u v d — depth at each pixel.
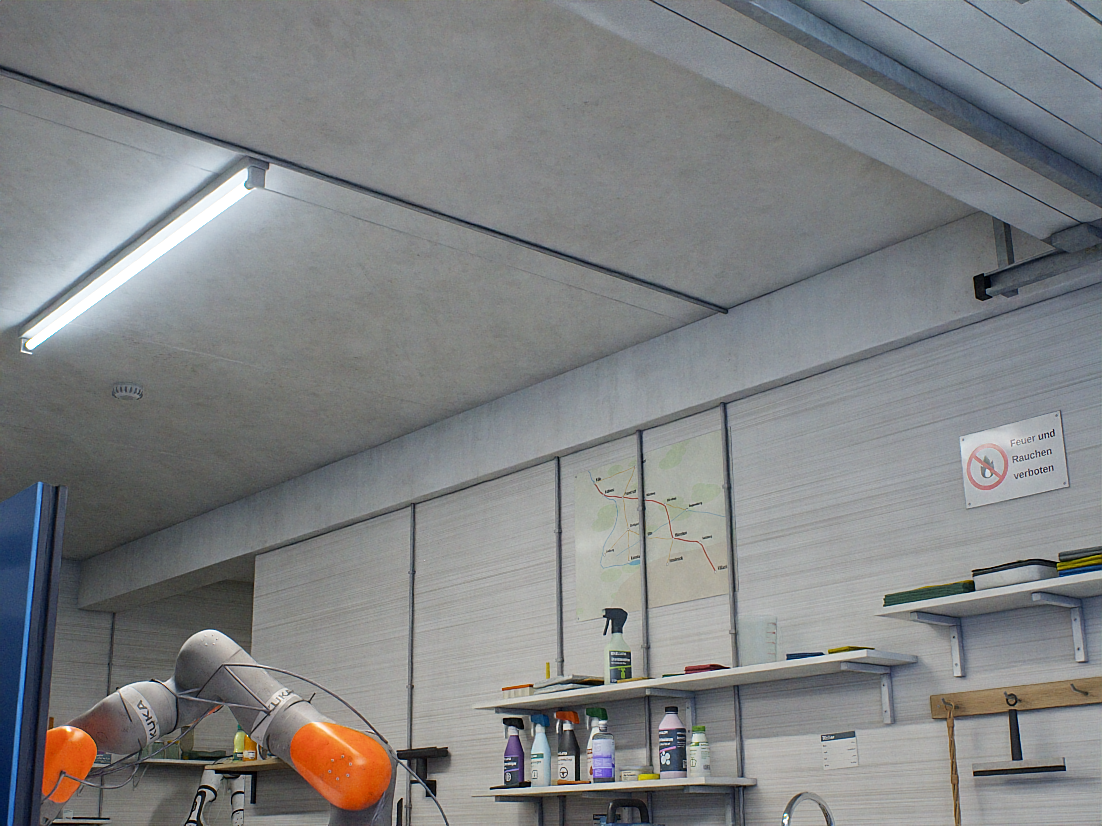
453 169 3.474
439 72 3.037
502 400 5.213
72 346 4.655
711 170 3.492
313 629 6.071
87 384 5.035
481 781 4.996
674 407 4.494
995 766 3.386
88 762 2.872
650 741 4.388
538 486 5.052
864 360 4.009
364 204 3.657
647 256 3.999
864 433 3.961
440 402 5.283
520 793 4.484
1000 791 3.429
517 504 5.127
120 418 5.435
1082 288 3.509
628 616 4.569
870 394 3.970
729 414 4.384
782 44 2.424
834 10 2.325
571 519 4.878
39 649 1.543
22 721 1.505
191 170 3.460
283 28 2.864
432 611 5.415
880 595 3.817
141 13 2.803
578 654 4.722
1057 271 3.290
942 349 3.807
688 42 2.417
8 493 6.556
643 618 4.486
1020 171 2.889
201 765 8.194
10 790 1.480
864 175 3.524
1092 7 2.315
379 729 5.547
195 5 2.780
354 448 5.873
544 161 3.439
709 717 4.216
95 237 3.830
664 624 4.435
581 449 4.896
